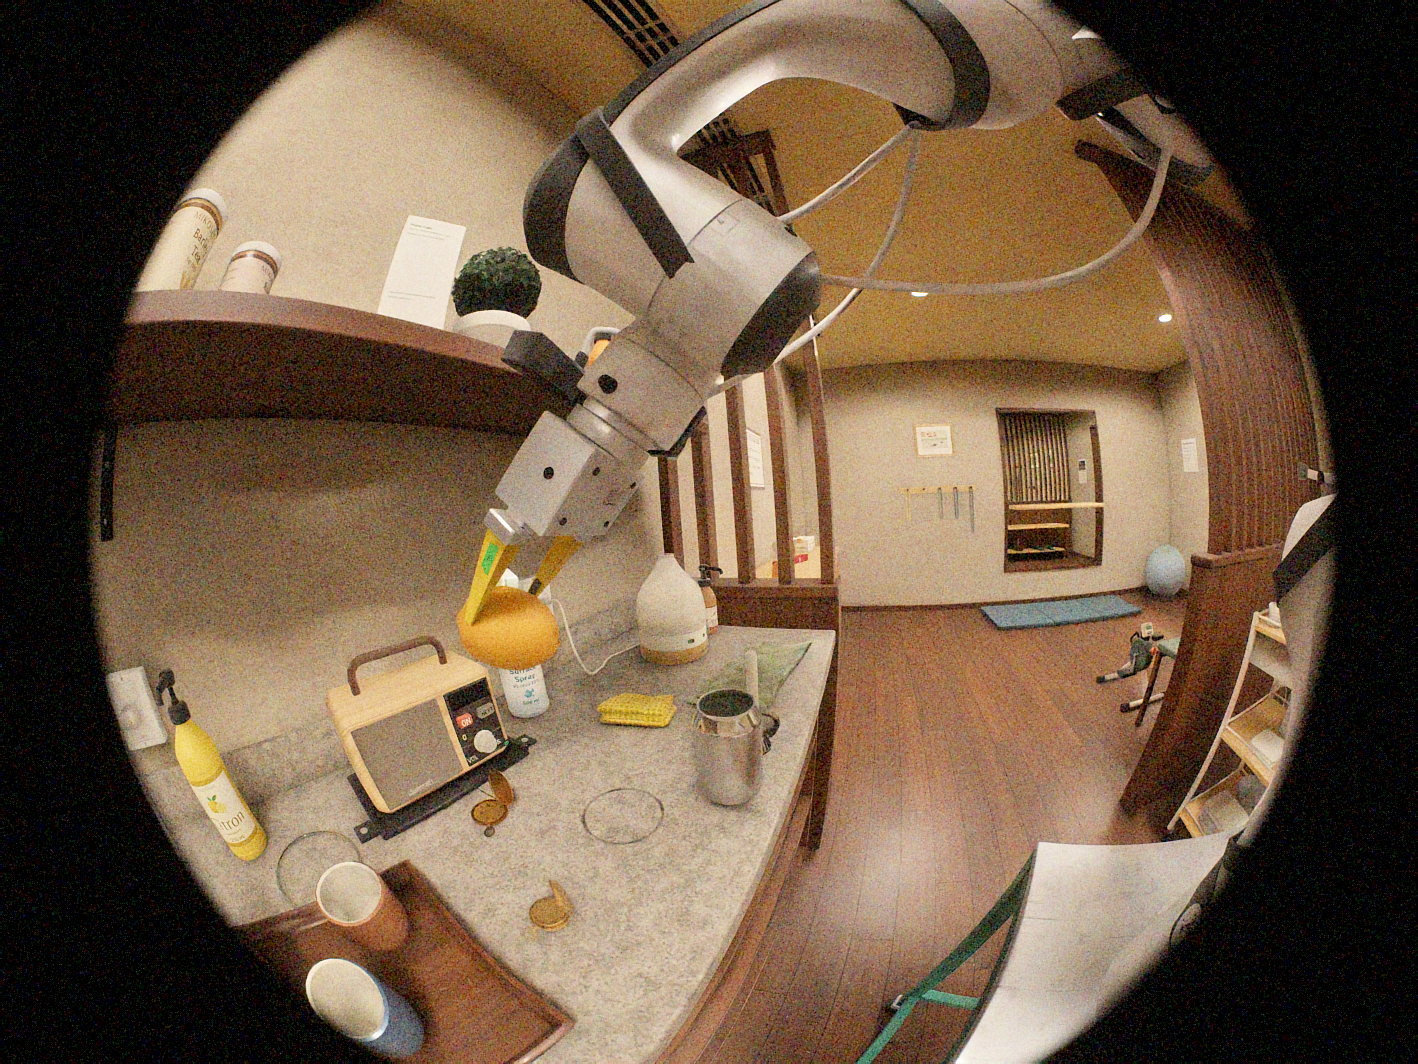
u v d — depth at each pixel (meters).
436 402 0.351
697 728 0.299
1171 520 1.759
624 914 0.164
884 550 3.292
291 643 0.221
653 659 0.662
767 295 0.143
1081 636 1.770
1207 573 0.328
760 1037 0.215
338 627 0.291
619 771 0.355
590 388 0.227
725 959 0.238
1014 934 0.094
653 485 1.047
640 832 0.260
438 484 0.457
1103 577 2.286
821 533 0.831
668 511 0.984
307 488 0.260
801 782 0.613
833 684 0.831
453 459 0.482
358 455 0.330
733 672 0.582
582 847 0.233
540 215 0.125
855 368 3.229
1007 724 1.244
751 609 0.900
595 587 0.800
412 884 0.126
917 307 1.962
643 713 0.452
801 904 0.658
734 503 0.909
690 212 0.125
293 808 0.122
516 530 0.213
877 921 0.530
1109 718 0.894
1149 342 1.242
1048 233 0.848
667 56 0.069
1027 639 2.037
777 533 0.873
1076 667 1.442
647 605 0.659
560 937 0.131
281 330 0.101
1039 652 1.796
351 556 0.321
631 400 0.225
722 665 0.649
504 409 0.439
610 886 0.192
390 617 0.369
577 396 0.263
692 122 0.115
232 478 0.152
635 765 0.367
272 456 0.207
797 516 3.209
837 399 3.336
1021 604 2.663
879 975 0.341
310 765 0.188
